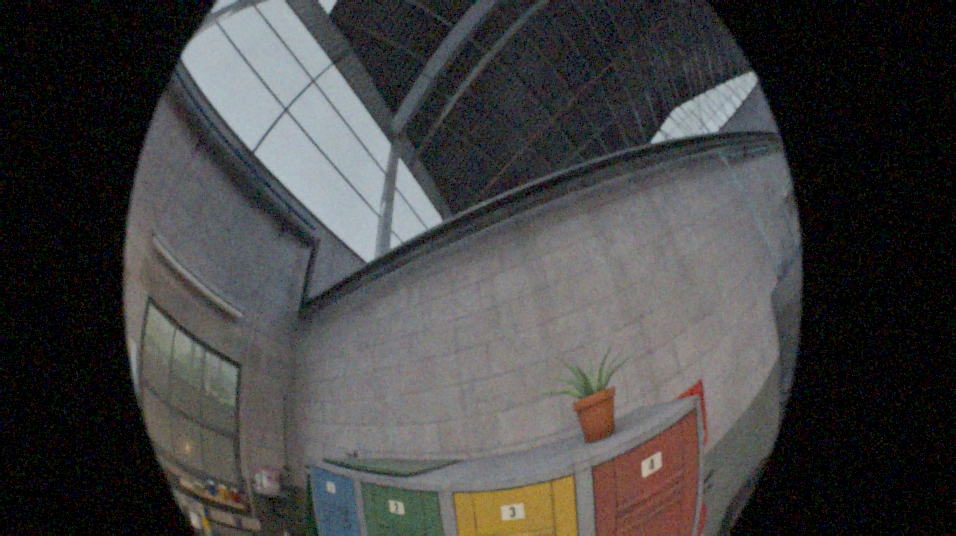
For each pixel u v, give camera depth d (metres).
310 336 1.808
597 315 0.952
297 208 2.201
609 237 1.049
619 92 6.155
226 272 1.199
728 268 0.604
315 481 0.600
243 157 1.344
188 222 0.752
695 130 5.336
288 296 1.900
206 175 0.924
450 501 0.437
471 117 6.527
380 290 1.589
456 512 0.420
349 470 0.589
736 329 0.491
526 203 1.202
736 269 0.561
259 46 1.293
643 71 5.277
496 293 1.217
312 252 2.187
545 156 7.979
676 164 0.954
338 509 0.521
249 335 1.348
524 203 1.268
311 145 2.666
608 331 0.903
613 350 0.862
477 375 1.096
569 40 4.766
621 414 0.741
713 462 0.338
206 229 0.979
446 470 0.676
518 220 1.326
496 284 1.236
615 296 0.940
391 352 1.355
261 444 1.101
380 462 0.821
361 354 1.453
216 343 0.974
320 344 1.697
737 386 0.391
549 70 5.671
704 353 0.599
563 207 1.231
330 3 2.761
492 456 0.900
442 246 1.388
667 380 0.679
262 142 1.697
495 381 1.049
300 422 1.496
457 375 1.137
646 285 0.877
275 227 1.853
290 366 1.714
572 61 5.384
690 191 0.858
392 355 1.344
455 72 5.436
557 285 1.092
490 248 1.334
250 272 1.479
